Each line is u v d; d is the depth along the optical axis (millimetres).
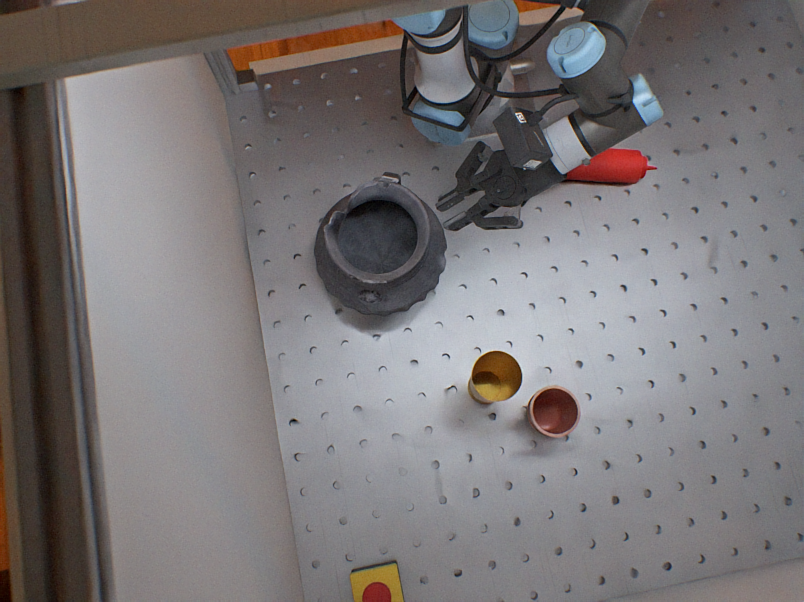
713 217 1180
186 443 619
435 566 1053
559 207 1186
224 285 916
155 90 757
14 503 335
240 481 791
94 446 361
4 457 341
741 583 974
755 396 1116
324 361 1127
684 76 1242
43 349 360
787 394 1113
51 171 377
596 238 1172
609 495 1075
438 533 1064
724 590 956
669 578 1046
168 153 759
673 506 1071
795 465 1084
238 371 897
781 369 1119
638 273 1158
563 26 1267
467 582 1047
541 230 1176
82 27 378
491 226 936
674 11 1273
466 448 1093
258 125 1226
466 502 1074
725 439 1094
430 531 1065
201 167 918
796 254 1163
